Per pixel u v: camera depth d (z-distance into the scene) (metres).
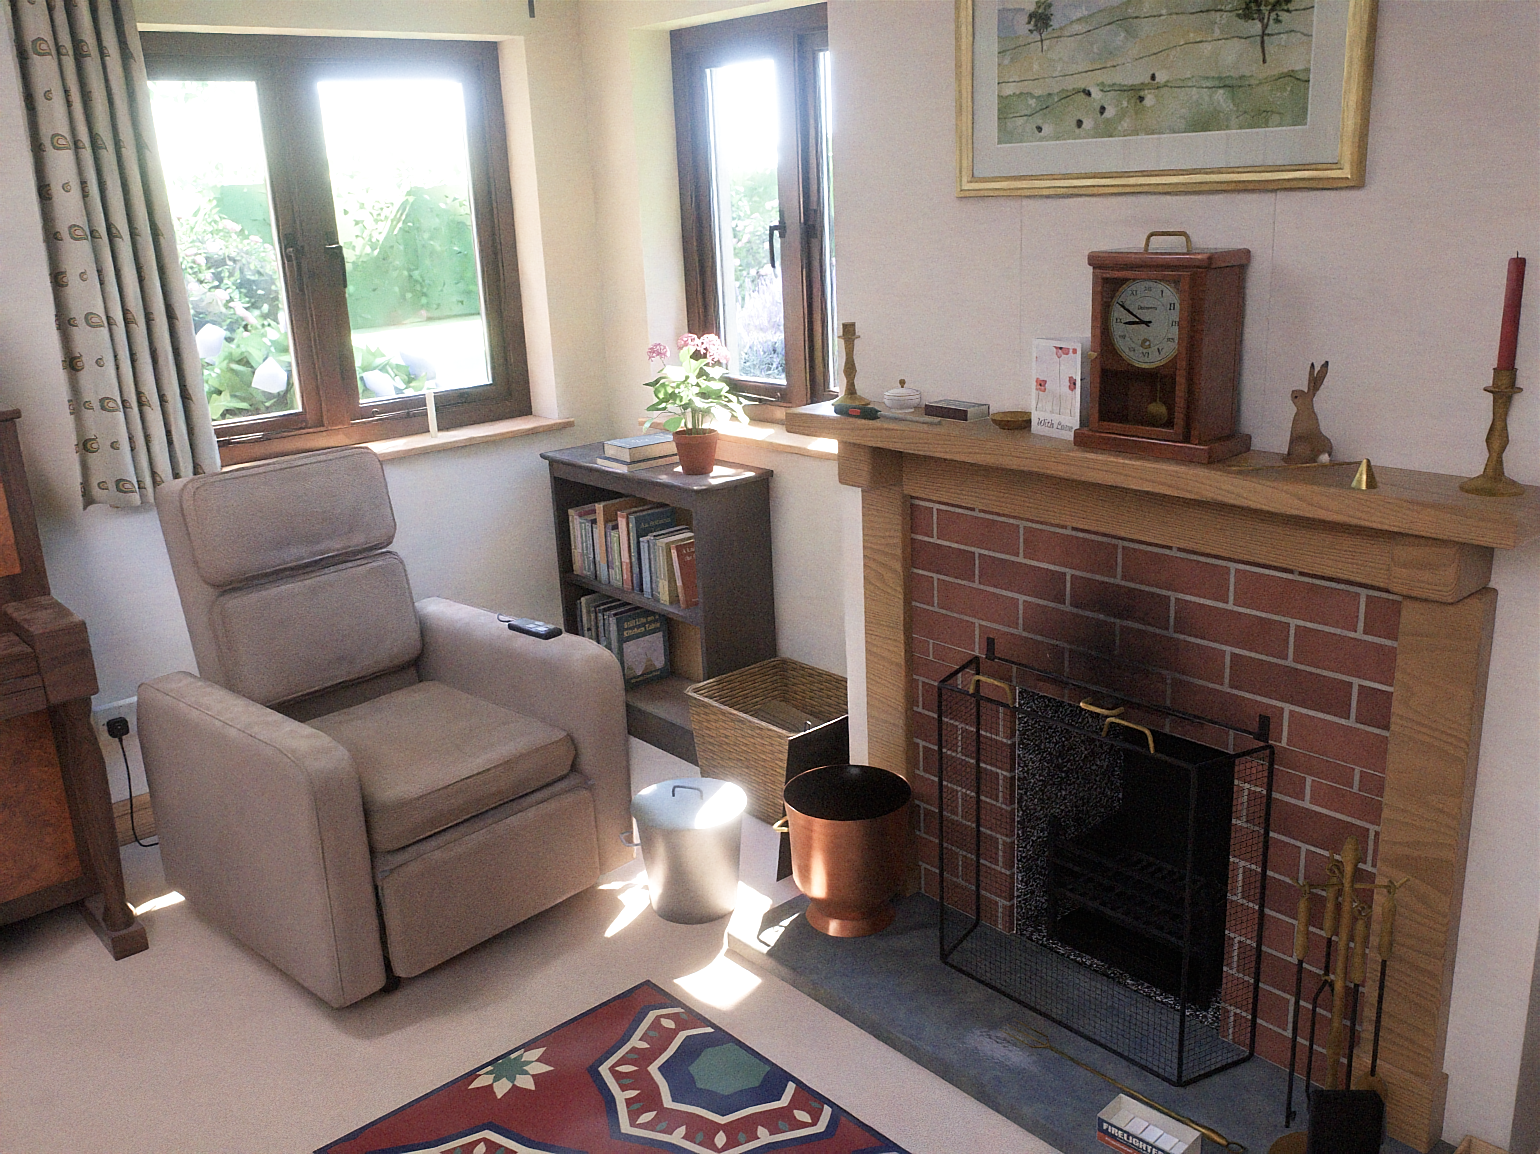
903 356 2.772
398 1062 2.629
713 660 3.772
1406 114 1.924
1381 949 2.043
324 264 3.803
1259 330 2.166
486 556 4.152
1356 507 1.911
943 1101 2.446
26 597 3.001
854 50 2.689
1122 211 2.308
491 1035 2.699
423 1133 2.417
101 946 3.093
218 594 3.009
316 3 3.509
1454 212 1.904
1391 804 2.120
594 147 4.101
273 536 3.048
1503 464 1.928
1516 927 2.062
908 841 3.029
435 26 3.730
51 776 3.082
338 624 3.154
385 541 3.270
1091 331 2.235
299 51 3.649
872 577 2.917
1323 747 2.219
